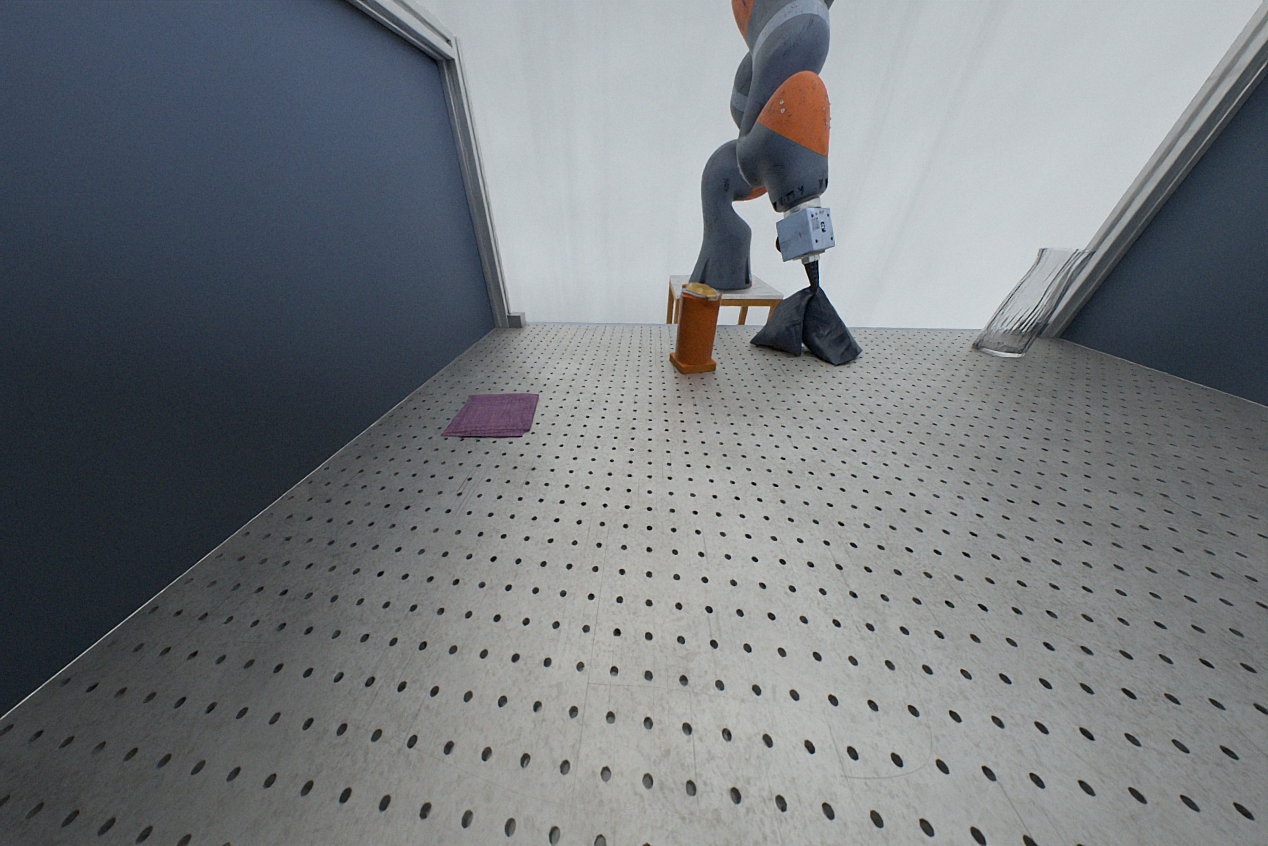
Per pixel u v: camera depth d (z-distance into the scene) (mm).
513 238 3130
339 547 321
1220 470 387
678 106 2452
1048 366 631
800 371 633
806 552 307
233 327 329
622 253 3069
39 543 227
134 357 266
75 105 233
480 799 183
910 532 323
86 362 243
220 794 186
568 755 197
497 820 176
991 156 1202
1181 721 204
